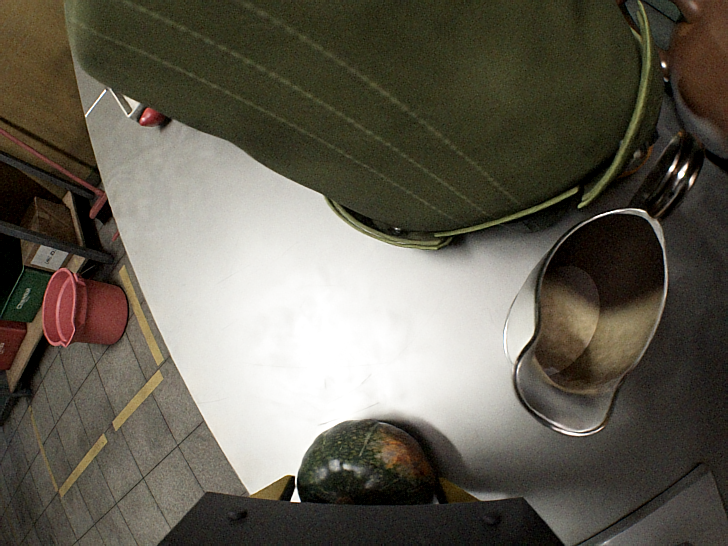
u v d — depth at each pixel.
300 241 0.240
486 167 0.111
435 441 0.191
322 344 0.222
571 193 0.124
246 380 0.234
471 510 0.107
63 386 1.551
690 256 0.162
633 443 0.156
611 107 0.090
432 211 0.143
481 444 0.183
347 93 0.086
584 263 0.175
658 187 0.087
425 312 0.207
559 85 0.082
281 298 0.237
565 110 0.088
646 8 0.190
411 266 0.214
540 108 0.087
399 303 0.212
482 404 0.187
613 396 0.086
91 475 1.385
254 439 0.225
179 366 0.255
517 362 0.094
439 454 0.189
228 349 0.243
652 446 0.152
